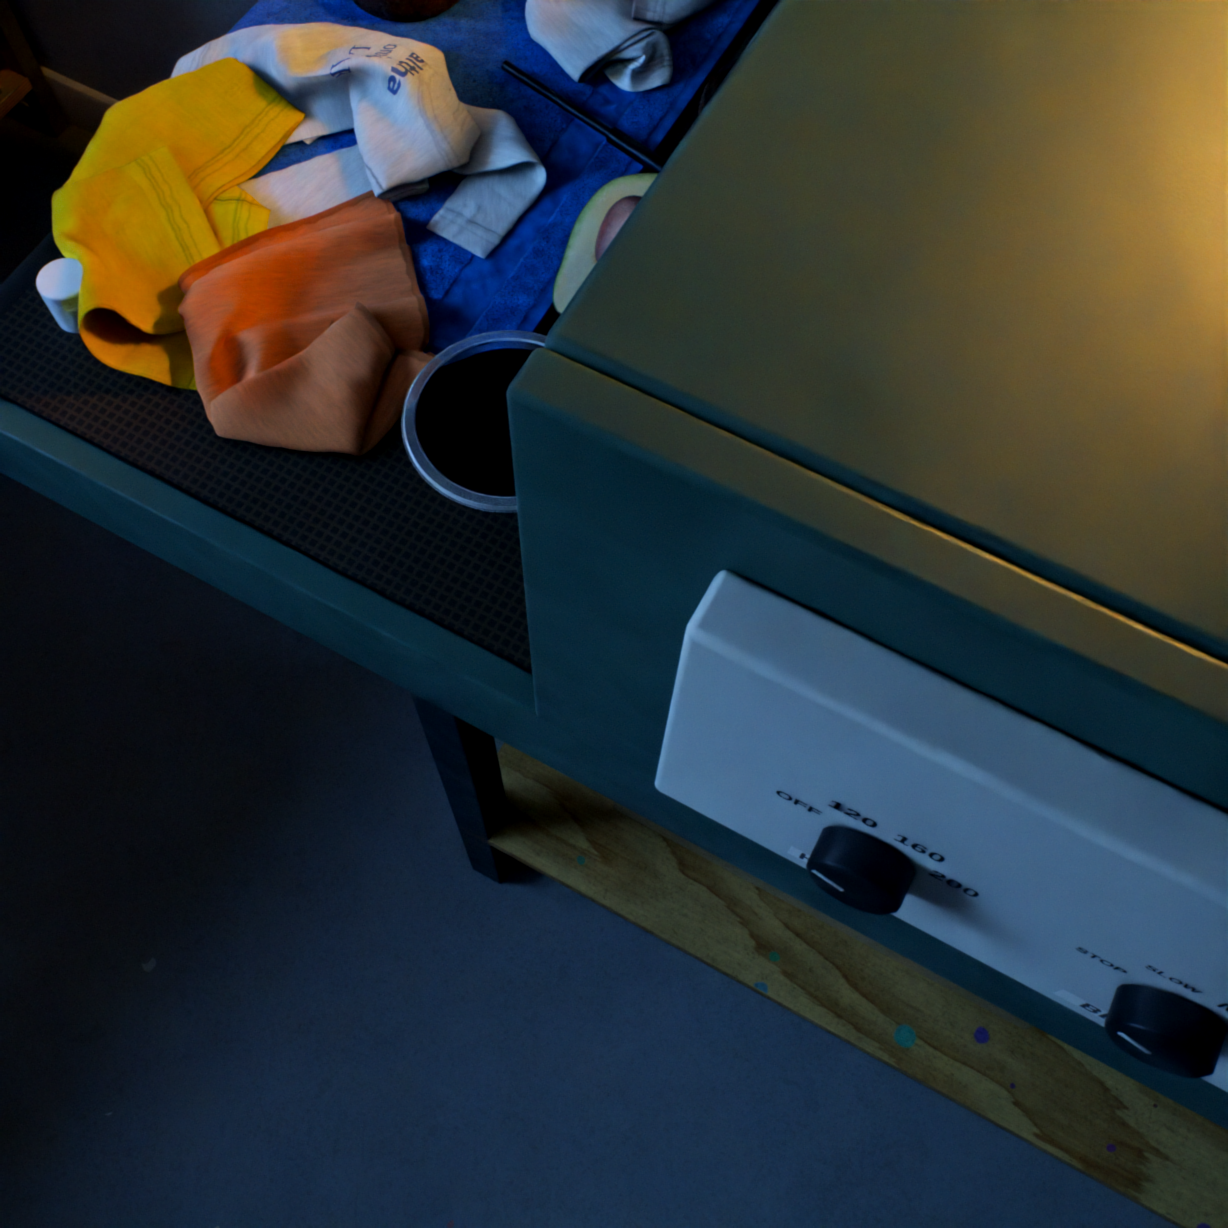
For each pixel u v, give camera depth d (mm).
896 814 428
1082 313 393
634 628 483
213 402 706
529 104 824
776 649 387
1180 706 339
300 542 692
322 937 1433
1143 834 365
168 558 774
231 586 754
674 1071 1378
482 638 669
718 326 389
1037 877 412
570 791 1282
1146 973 435
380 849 1476
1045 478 368
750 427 375
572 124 817
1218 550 359
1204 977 411
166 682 1559
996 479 368
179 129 791
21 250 1837
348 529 695
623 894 1239
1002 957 502
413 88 777
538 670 586
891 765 395
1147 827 366
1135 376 384
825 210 409
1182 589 353
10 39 1762
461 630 671
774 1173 1337
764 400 378
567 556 458
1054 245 404
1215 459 372
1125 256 403
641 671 518
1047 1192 1333
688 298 394
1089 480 368
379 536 694
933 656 382
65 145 1923
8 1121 1347
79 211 756
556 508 428
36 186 1888
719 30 855
